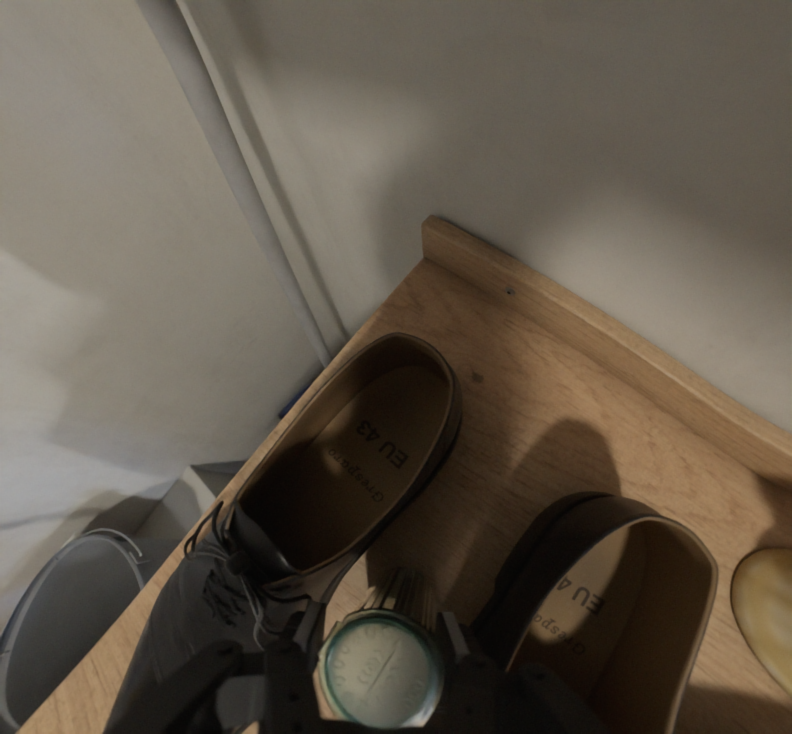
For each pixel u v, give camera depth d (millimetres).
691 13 84
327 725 70
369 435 210
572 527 152
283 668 87
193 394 648
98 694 191
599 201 154
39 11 236
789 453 161
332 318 866
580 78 113
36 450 417
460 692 77
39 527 484
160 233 419
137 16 269
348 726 70
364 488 200
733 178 104
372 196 292
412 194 254
